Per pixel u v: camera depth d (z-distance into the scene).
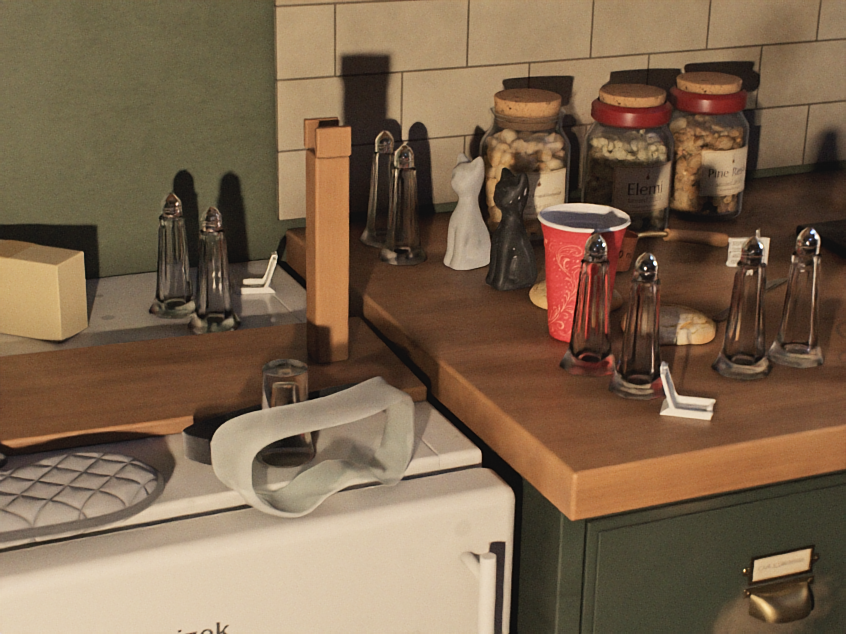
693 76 1.772
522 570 1.314
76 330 1.505
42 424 1.285
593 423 1.268
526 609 1.316
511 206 1.531
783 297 1.553
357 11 1.671
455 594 1.245
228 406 1.324
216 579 1.155
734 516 1.304
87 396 1.338
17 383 1.361
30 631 1.109
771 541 1.330
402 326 1.460
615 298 1.511
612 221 1.437
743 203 1.849
